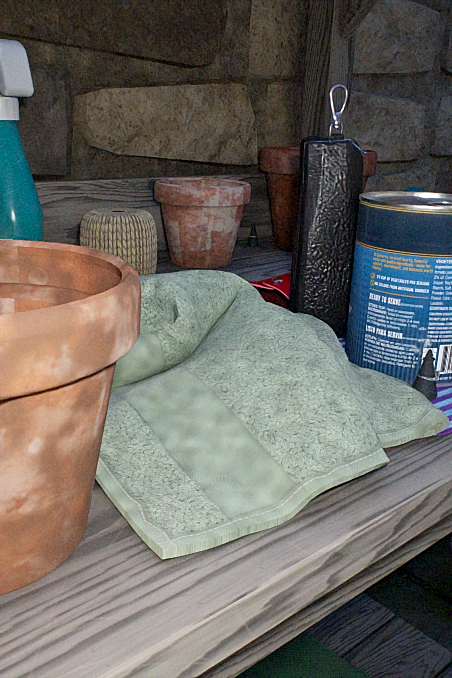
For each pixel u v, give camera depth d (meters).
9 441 0.199
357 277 0.428
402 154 1.165
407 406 0.358
